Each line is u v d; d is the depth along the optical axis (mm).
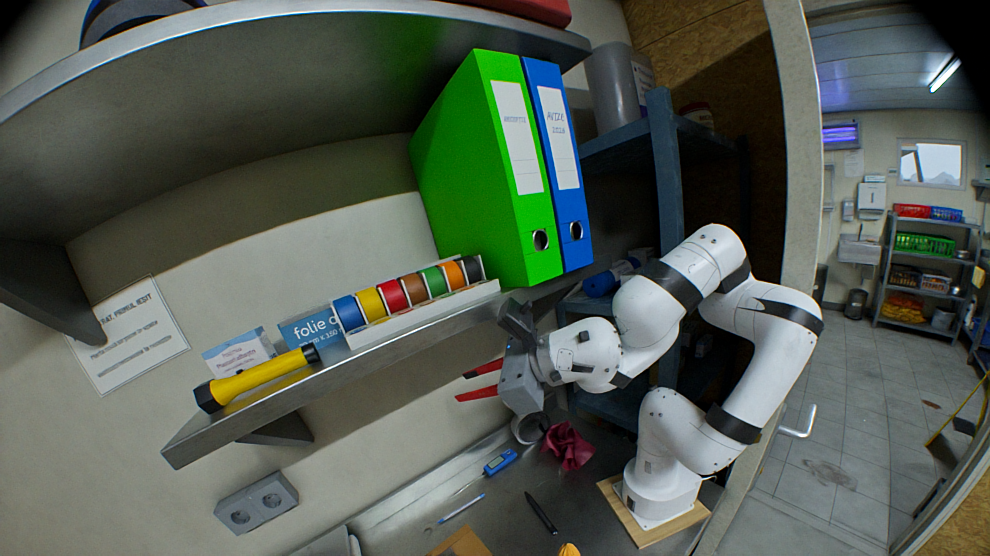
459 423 736
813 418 355
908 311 1281
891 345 1351
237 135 273
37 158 91
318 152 403
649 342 324
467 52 272
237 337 321
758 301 253
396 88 315
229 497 464
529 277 368
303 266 451
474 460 777
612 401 847
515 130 293
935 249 874
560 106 313
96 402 303
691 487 430
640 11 579
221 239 367
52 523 257
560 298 547
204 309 381
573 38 281
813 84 139
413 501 703
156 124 173
